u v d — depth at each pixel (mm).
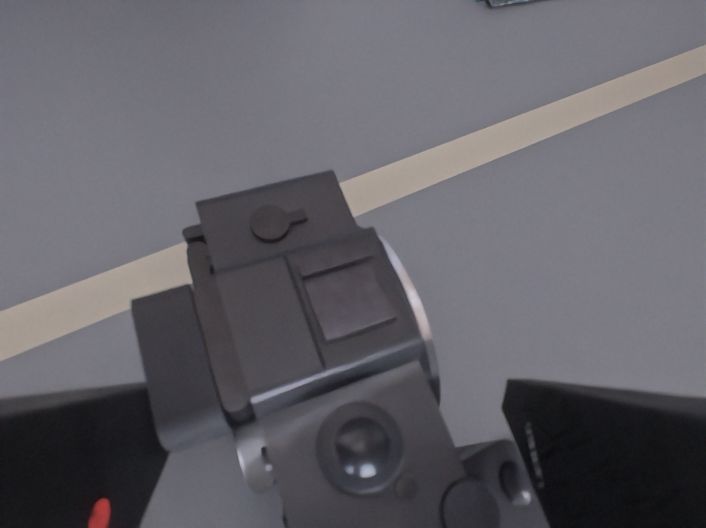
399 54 270
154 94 234
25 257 191
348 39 270
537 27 297
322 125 241
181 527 160
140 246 200
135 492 97
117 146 219
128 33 249
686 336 219
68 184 207
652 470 66
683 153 268
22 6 246
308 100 246
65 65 234
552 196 242
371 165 234
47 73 231
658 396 80
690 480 59
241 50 255
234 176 221
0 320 180
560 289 220
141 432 100
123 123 225
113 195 208
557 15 305
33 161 210
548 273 222
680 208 251
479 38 285
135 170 215
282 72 252
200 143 226
